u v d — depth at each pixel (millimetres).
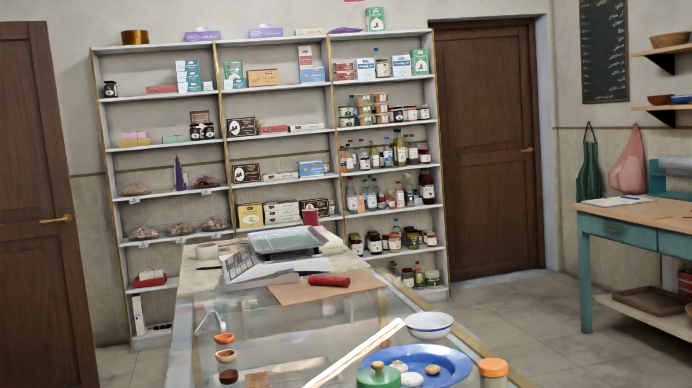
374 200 4309
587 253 3581
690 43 3136
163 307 4236
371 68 4227
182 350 1368
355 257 2204
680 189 3627
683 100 3328
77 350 3262
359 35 4140
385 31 4159
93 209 4058
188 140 4154
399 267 4619
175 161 3973
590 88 4327
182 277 2130
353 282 1682
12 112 3057
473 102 4845
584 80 4383
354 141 4430
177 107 4114
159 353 3938
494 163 4952
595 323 3798
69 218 3181
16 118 3065
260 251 1810
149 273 4014
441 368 1079
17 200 3101
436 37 4706
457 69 4783
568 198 4768
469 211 4939
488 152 4929
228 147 4222
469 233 4961
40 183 3137
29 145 3097
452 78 4782
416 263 4574
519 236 5071
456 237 4937
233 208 4041
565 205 4819
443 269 4528
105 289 4131
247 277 1808
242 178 4134
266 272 1820
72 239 3202
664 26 3604
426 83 4435
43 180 3140
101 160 4037
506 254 5068
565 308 4115
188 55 4095
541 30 4780
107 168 3828
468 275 4991
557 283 4685
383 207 4368
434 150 4432
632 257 4115
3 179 3070
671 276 3553
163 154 4125
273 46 4220
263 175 4101
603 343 3483
